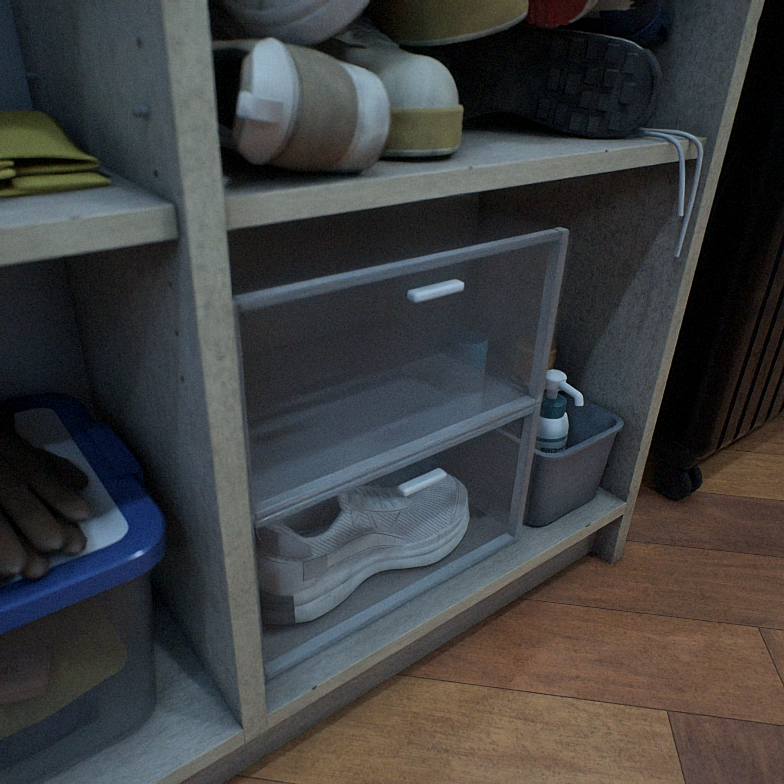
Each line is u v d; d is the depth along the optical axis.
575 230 0.798
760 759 0.662
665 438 0.972
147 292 0.448
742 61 0.616
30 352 0.635
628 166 0.592
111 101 0.403
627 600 0.840
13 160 0.399
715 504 1.015
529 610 0.820
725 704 0.715
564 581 0.865
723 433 0.972
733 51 0.610
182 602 0.614
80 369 0.671
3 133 0.420
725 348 0.875
